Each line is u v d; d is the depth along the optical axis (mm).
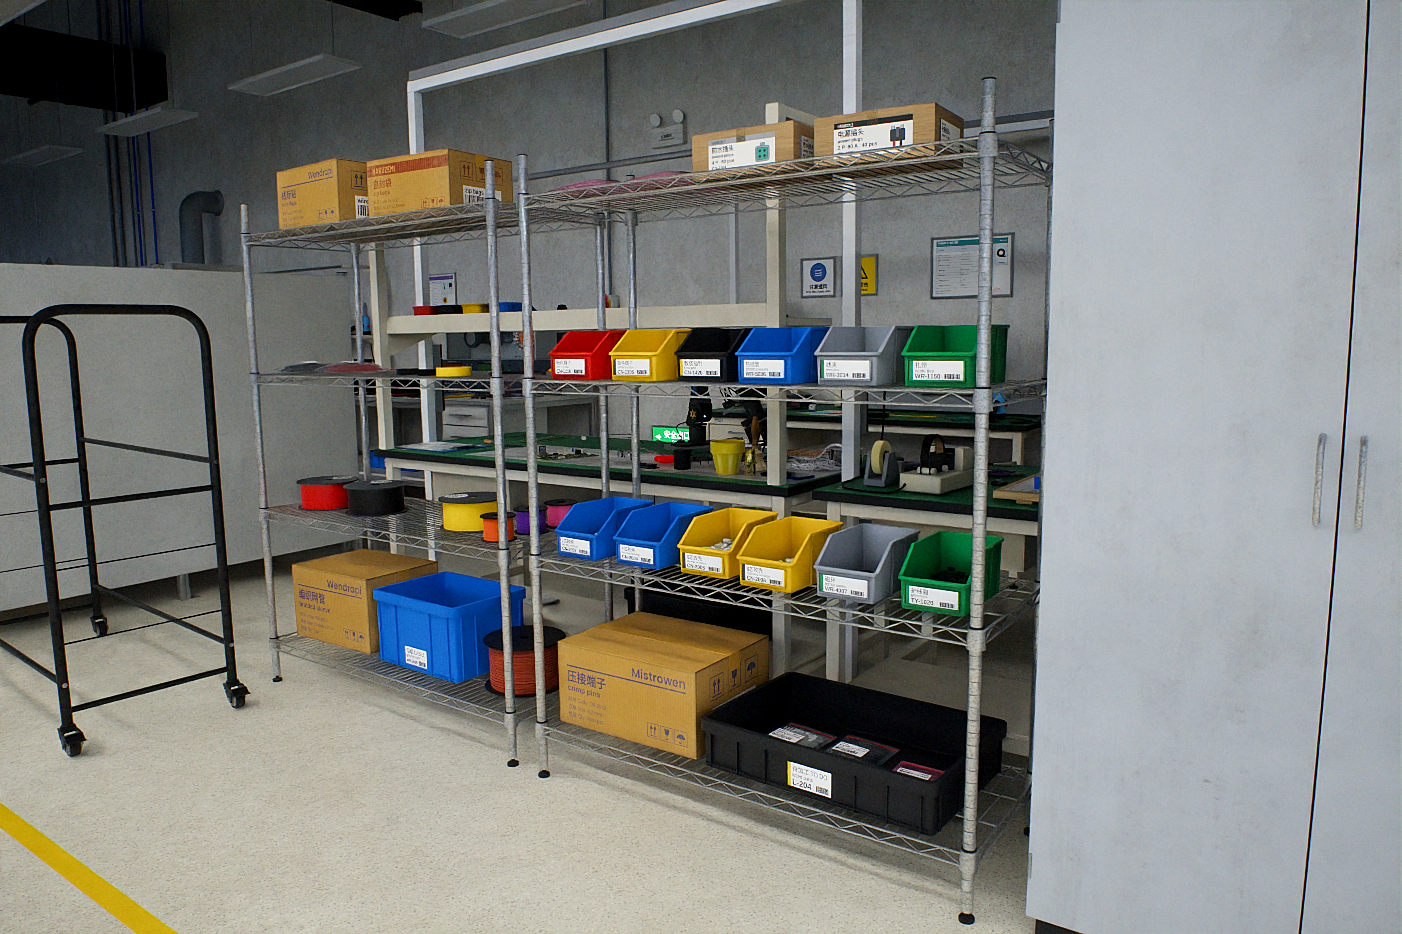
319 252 8393
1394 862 1455
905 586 1966
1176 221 1536
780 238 2543
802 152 2070
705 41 5879
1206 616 1577
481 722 2946
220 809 2396
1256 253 1476
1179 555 1591
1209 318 1525
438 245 7485
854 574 2015
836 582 2044
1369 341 1403
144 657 3569
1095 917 1739
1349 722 1472
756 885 2049
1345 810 1488
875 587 2006
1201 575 1574
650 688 2376
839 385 2016
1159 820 1656
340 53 7928
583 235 6619
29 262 12029
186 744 2788
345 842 2238
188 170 9523
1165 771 1641
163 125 8049
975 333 2055
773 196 2531
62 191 11254
